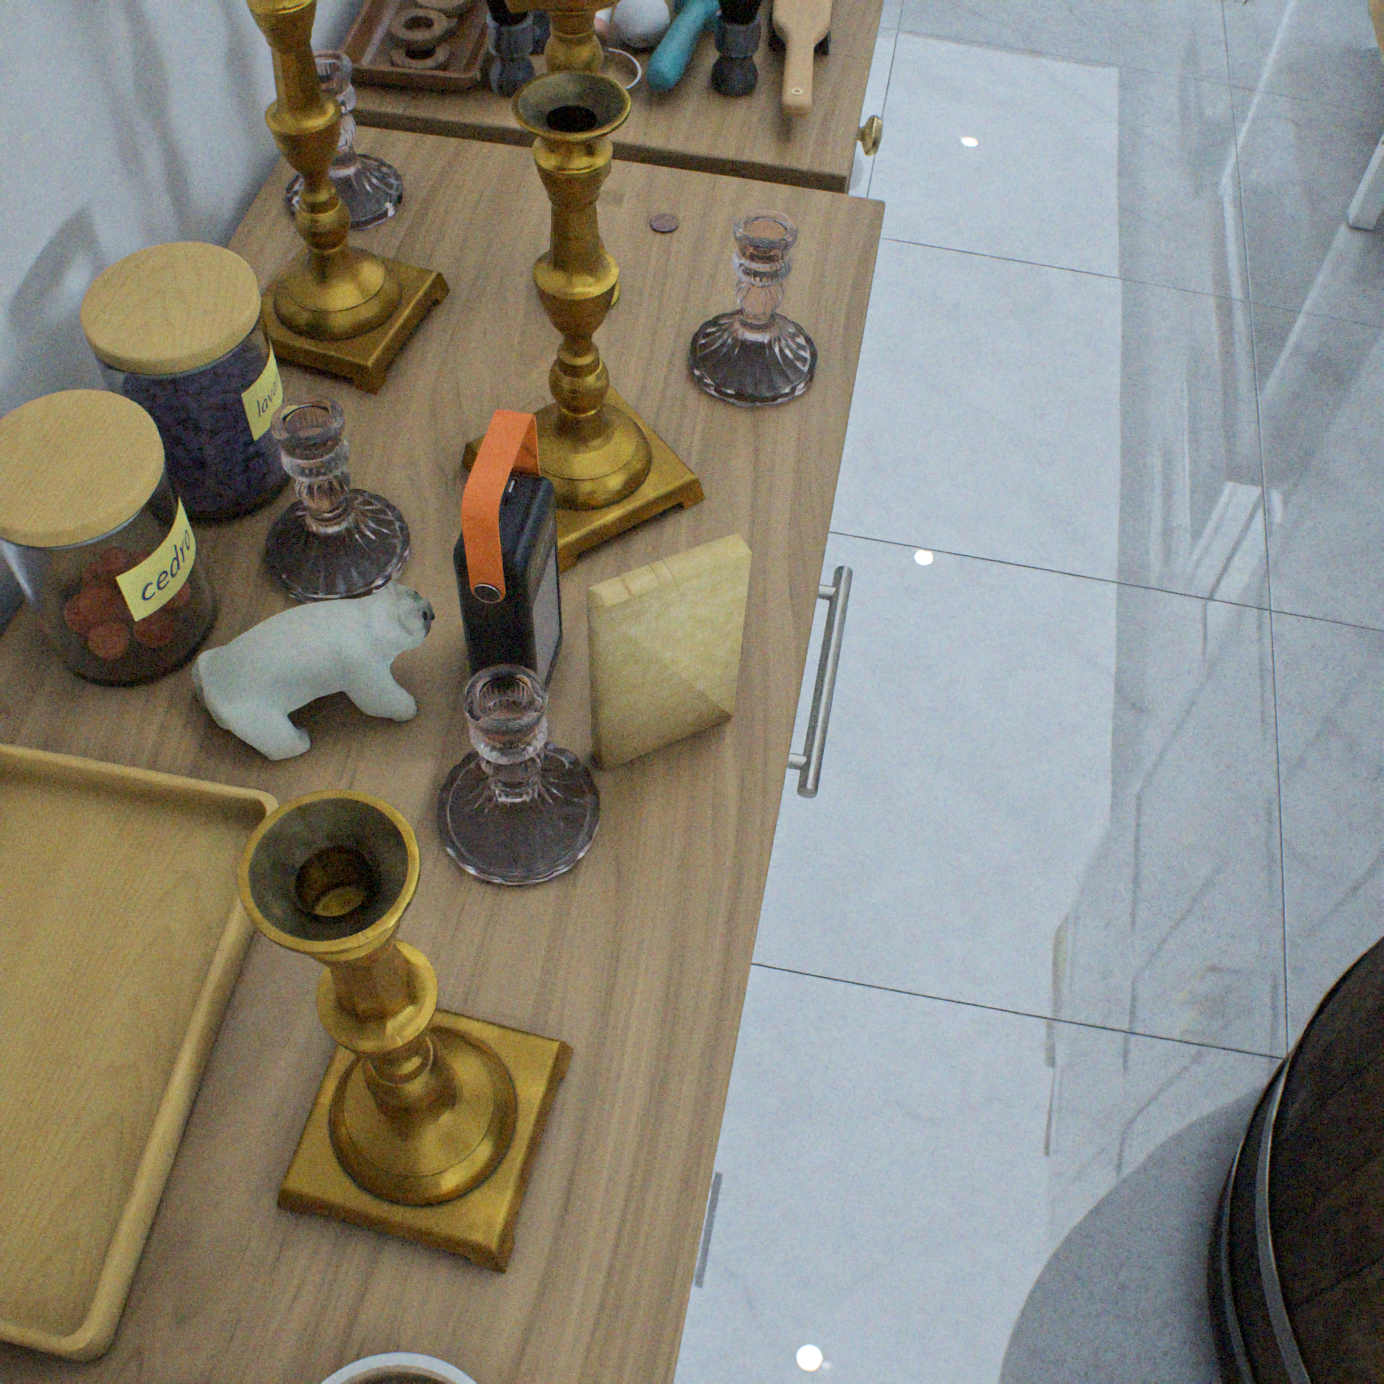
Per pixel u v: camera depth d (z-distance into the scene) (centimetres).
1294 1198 107.3
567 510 79.6
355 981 45.8
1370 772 169.1
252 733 69.7
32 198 72.7
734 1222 137.4
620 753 72.0
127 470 65.6
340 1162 59.1
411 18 106.2
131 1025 63.4
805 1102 144.4
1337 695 175.3
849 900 157.3
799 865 159.5
